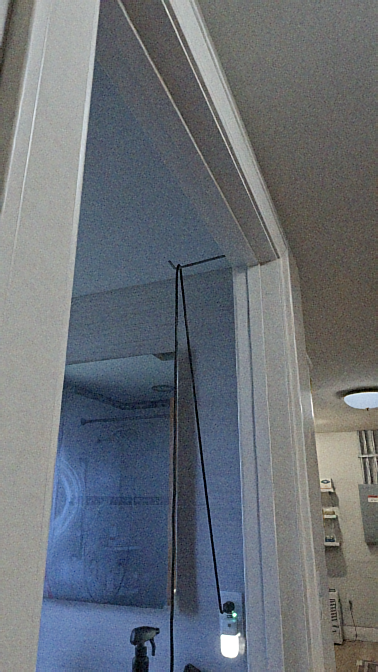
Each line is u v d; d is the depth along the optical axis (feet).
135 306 5.837
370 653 14.728
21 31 0.942
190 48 2.184
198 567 4.516
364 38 2.768
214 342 5.239
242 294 4.084
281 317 3.870
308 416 4.645
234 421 4.850
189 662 4.275
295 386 3.791
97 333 5.934
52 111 0.996
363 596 16.502
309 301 6.423
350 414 14.836
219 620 4.282
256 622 3.212
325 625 3.905
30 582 0.767
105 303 6.042
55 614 4.932
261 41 2.787
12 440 0.762
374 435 18.054
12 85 0.890
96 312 6.052
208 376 5.132
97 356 5.816
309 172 3.899
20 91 0.877
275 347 3.806
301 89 3.112
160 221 4.584
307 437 4.378
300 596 3.159
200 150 2.795
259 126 3.420
